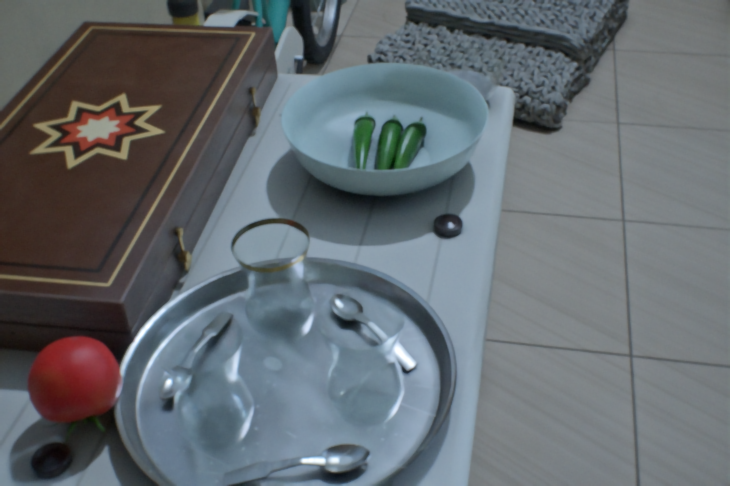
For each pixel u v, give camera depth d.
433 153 0.864
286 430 0.608
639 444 1.158
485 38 1.917
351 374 0.647
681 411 1.199
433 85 0.896
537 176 1.648
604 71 1.958
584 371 1.262
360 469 0.580
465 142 0.852
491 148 0.880
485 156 0.869
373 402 0.625
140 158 0.775
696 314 1.344
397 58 1.859
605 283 1.408
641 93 1.874
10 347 0.680
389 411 0.618
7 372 0.664
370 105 0.914
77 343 0.589
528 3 1.917
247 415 0.620
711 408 1.201
